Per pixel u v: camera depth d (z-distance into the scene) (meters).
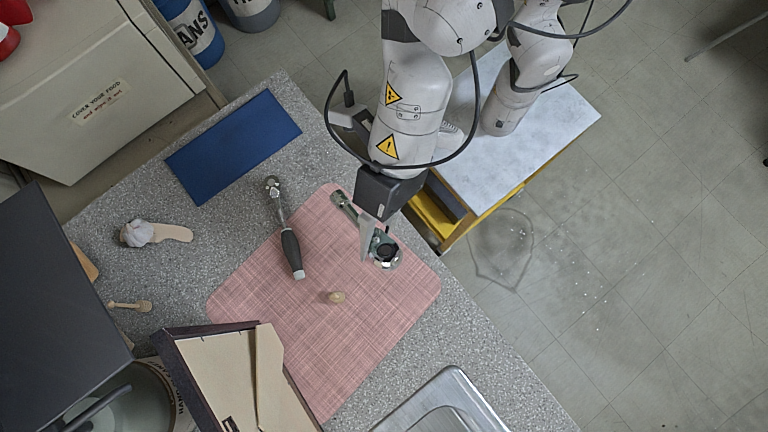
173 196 0.790
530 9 0.662
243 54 1.898
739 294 1.579
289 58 1.886
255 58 1.891
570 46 0.688
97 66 0.715
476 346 0.710
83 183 0.920
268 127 0.814
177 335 0.436
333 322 0.724
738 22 1.866
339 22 1.922
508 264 1.638
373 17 1.923
